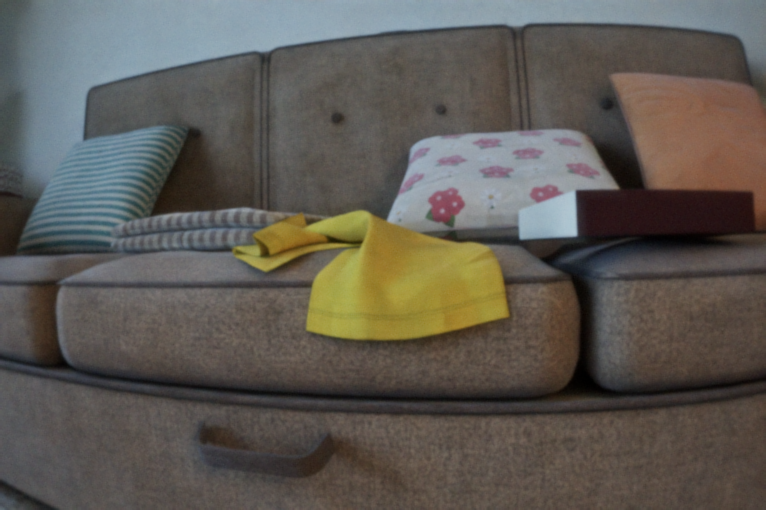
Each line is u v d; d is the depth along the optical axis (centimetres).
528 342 45.3
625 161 107.1
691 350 42.1
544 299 45.5
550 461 45.0
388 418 48.2
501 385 46.4
